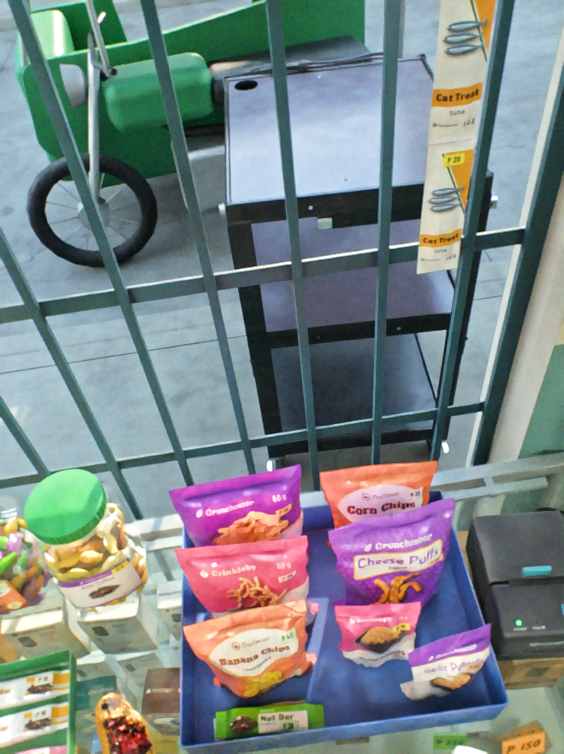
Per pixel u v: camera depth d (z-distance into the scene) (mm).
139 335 770
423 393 2044
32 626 911
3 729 714
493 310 2561
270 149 1466
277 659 667
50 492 724
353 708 712
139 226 3086
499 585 713
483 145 645
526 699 1132
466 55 420
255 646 630
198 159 2807
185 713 684
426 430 1936
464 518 1225
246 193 1344
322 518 846
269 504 696
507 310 833
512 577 717
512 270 855
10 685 746
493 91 605
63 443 2281
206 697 733
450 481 911
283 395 2088
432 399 2023
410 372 2110
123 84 2521
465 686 717
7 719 721
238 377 2429
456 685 667
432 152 471
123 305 733
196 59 2617
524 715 1115
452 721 679
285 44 2898
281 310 1659
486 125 630
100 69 2340
